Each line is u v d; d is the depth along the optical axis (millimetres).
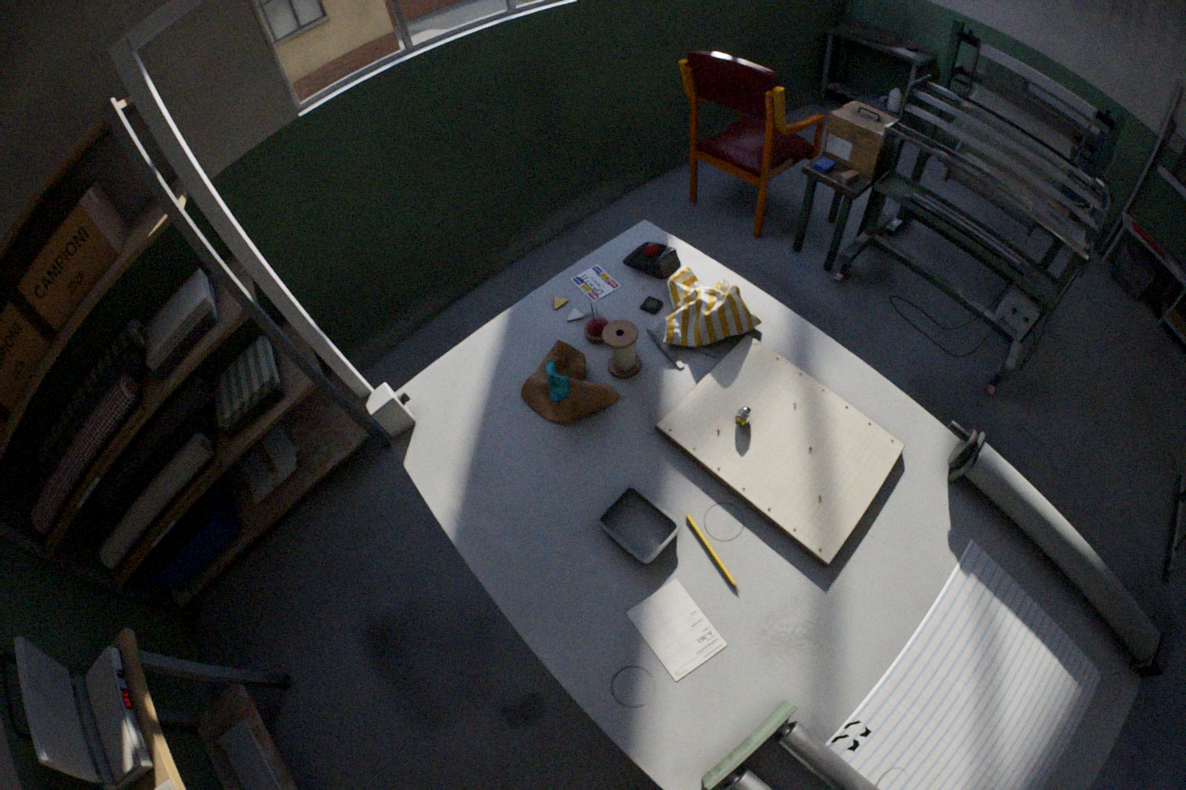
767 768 531
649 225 1232
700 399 894
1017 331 1501
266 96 1076
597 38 1844
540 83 1847
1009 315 1501
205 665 946
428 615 1509
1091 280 2049
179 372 1016
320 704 1296
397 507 1765
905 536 708
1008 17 1683
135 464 1237
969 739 469
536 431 916
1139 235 1629
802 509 750
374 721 1271
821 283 2190
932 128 1793
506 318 1094
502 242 2356
